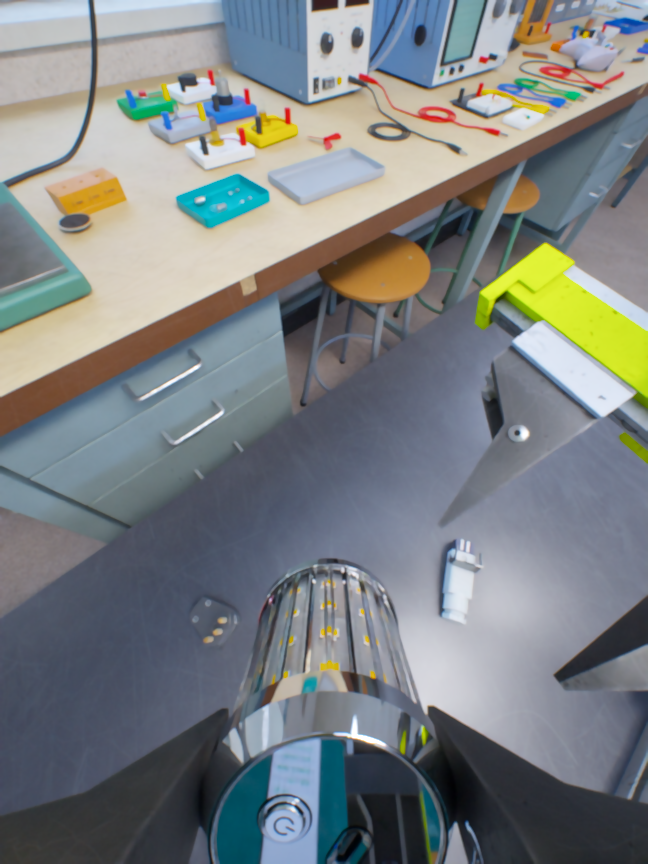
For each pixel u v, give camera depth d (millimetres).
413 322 1660
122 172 488
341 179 502
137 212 436
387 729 72
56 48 593
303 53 583
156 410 483
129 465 520
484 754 76
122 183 472
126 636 355
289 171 502
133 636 356
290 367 1479
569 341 117
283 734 71
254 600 378
